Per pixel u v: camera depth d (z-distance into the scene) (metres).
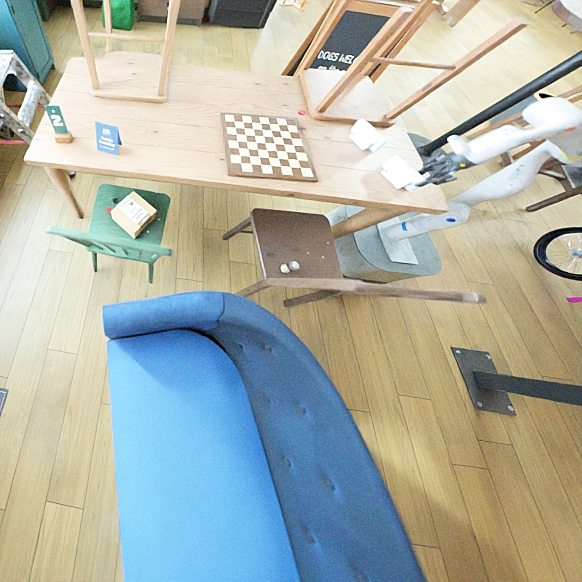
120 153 1.010
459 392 1.205
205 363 0.906
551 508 0.999
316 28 1.684
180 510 0.712
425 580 0.460
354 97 1.149
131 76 1.219
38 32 2.079
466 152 0.712
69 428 1.145
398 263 1.233
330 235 1.144
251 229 1.642
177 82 1.242
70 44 2.748
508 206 1.735
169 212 1.704
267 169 0.956
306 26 2.972
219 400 0.847
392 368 1.257
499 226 1.656
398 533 0.492
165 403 0.841
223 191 1.789
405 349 1.299
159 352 0.931
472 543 0.957
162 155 1.005
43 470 1.074
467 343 1.311
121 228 1.160
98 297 1.431
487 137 0.694
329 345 1.310
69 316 1.381
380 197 0.910
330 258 1.090
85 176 1.852
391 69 2.548
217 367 0.902
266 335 0.733
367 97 1.150
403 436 1.125
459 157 0.745
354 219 1.186
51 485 1.051
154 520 0.703
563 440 1.107
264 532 0.696
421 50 2.740
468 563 0.931
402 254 1.246
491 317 1.374
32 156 1.002
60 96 1.186
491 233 1.630
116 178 1.844
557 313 1.381
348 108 1.111
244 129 1.062
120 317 0.842
